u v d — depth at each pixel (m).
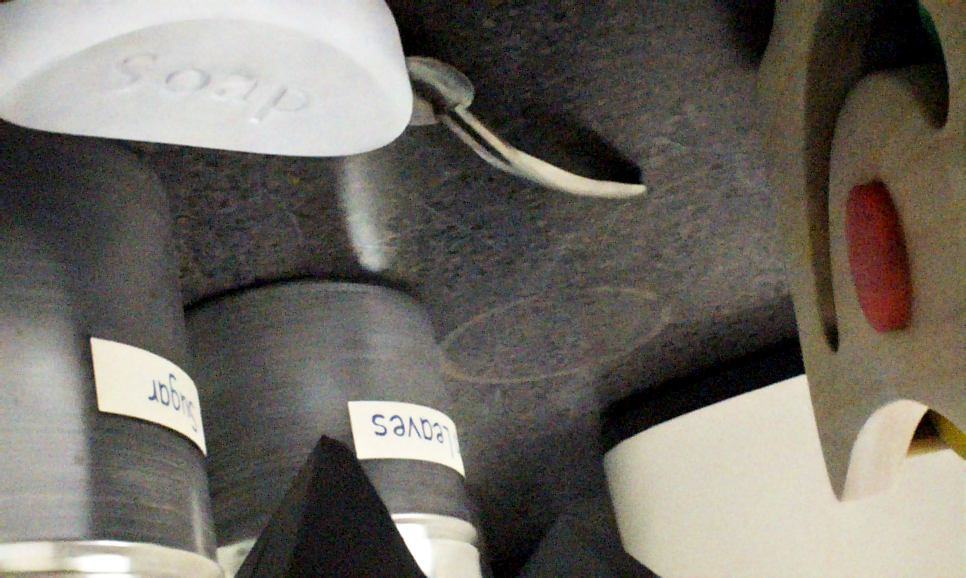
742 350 0.658
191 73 0.348
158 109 0.358
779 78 0.421
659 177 0.500
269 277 0.510
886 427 0.407
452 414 0.659
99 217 0.398
